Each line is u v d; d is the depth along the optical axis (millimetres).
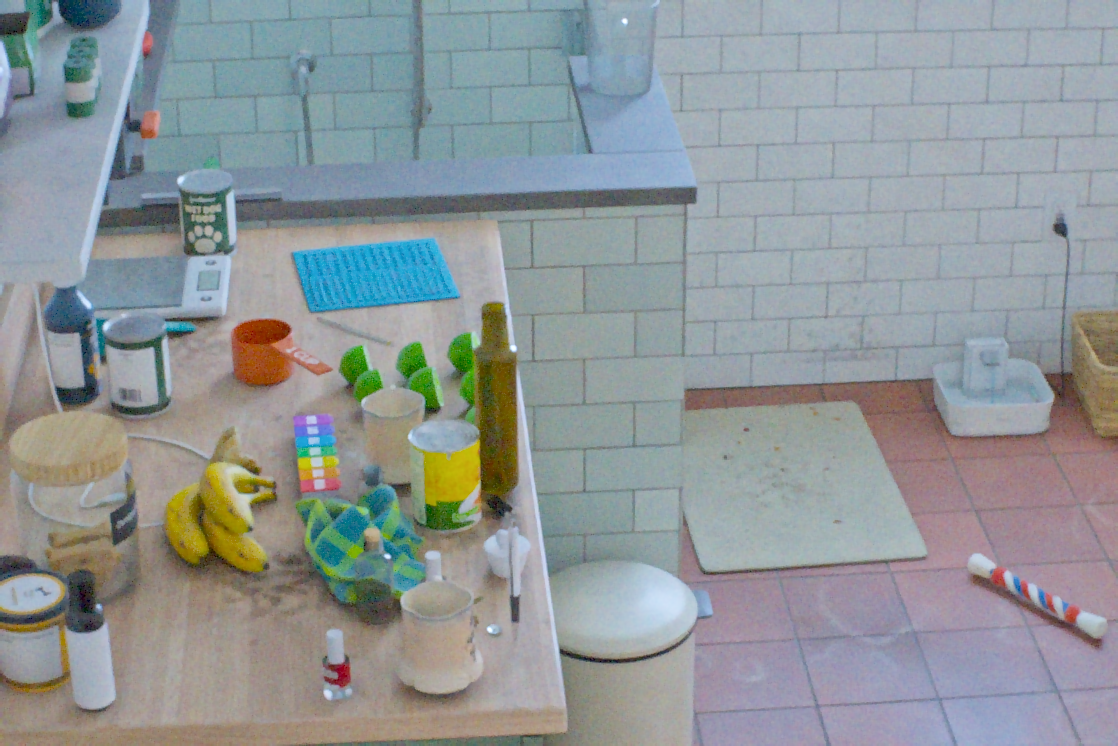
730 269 4845
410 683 2354
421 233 3386
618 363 3572
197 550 2560
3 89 2360
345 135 4639
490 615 2495
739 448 4710
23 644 2334
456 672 2344
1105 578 4281
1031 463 4666
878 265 4866
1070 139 4774
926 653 4072
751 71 4659
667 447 3642
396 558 2569
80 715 2332
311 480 2701
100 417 2525
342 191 3432
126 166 3062
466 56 4587
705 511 4492
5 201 2239
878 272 4873
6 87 2369
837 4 4610
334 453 2759
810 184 4775
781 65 4658
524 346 3548
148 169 4638
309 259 3299
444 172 3493
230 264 3271
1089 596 4227
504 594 2532
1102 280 4922
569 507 3676
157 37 3966
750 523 4450
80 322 2878
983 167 4788
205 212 3268
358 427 2868
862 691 3972
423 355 2944
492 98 4629
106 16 2682
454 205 3426
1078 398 4911
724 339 4914
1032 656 4058
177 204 3396
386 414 2759
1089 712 3905
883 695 3961
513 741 2358
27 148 2361
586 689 3477
